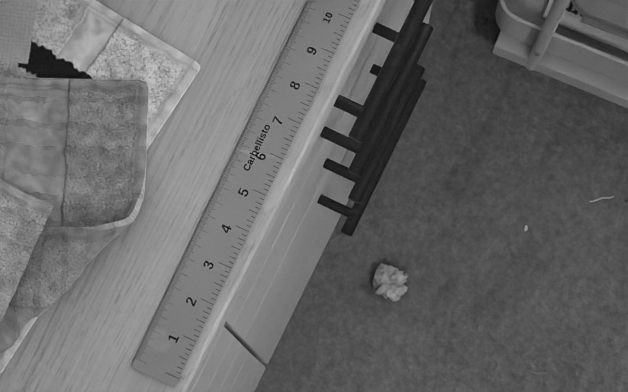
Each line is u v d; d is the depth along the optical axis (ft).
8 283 2.900
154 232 3.019
